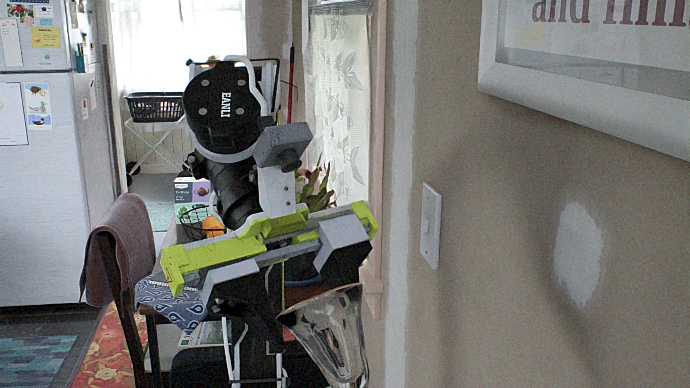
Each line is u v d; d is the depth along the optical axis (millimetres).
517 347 614
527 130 573
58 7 2683
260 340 771
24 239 2957
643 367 409
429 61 876
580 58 458
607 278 450
